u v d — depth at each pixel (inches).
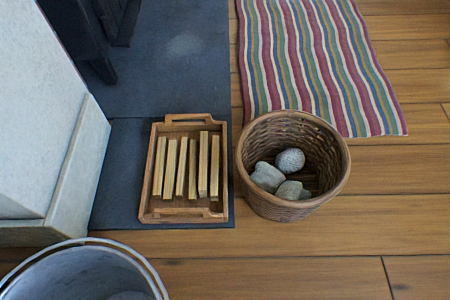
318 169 28.61
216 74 36.93
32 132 20.60
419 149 31.04
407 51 39.10
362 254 25.55
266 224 27.14
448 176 29.31
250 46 39.82
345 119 32.96
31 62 20.65
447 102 34.39
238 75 37.43
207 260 25.57
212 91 35.42
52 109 23.01
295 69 37.50
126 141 31.82
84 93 28.20
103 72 34.49
